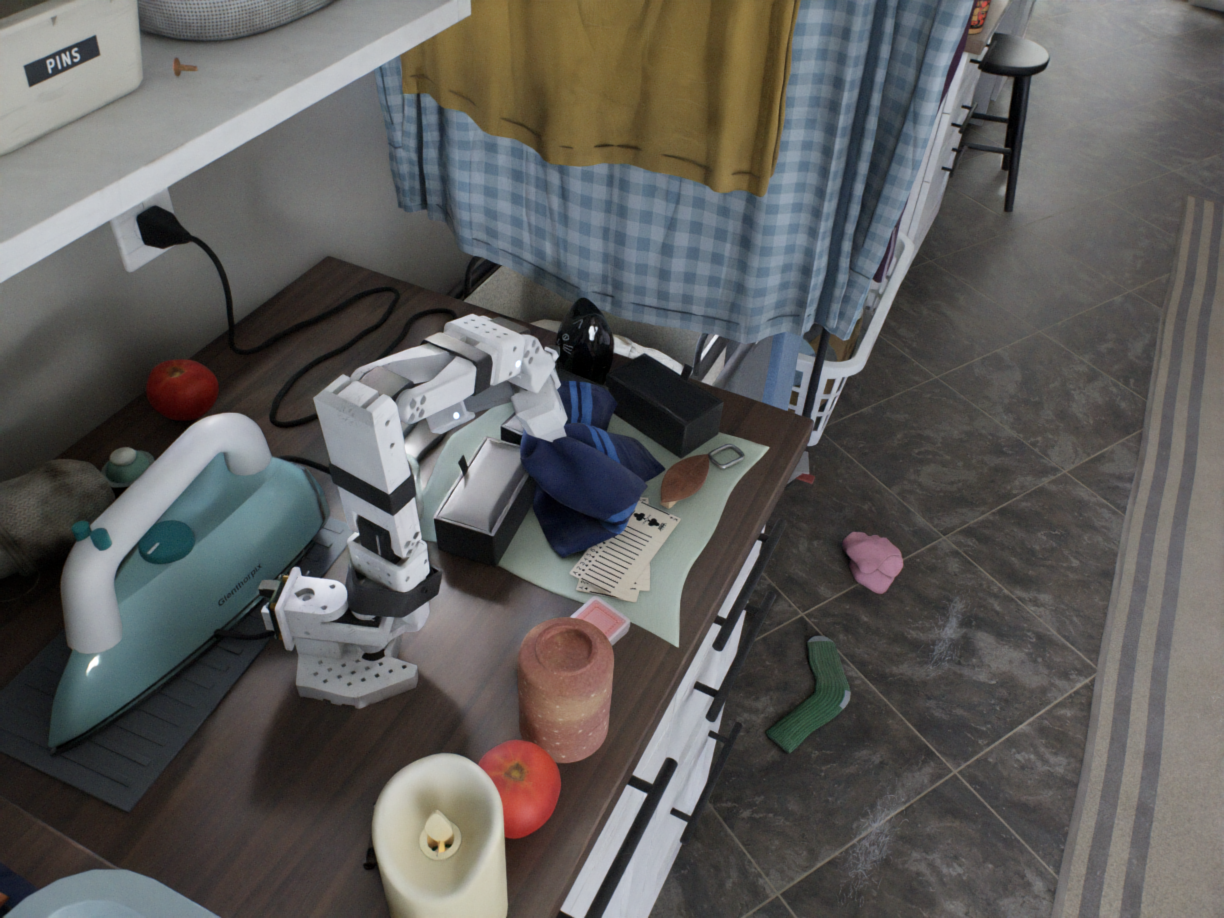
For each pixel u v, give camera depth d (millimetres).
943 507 2269
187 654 783
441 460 974
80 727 727
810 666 1930
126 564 762
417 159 1098
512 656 816
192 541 777
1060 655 1983
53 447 952
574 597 861
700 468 960
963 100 2594
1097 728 1861
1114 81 4126
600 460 905
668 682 805
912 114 836
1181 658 1986
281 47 679
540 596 862
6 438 900
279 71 651
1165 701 1911
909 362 2658
